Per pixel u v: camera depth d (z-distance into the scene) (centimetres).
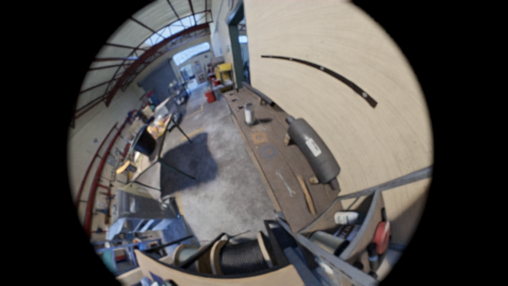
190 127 180.5
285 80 58.5
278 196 45.9
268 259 24.6
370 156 14.9
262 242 39.5
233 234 80.2
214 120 181.0
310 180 45.8
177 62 213.0
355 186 26.4
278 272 8.0
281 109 83.2
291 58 34.2
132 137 100.6
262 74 82.1
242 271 20.1
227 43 88.6
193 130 173.3
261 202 101.0
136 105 175.3
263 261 26.4
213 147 145.3
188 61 253.1
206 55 278.3
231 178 118.6
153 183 113.0
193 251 35.5
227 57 145.0
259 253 33.9
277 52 39.1
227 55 136.1
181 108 255.3
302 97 53.9
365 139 17.1
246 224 87.5
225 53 138.2
